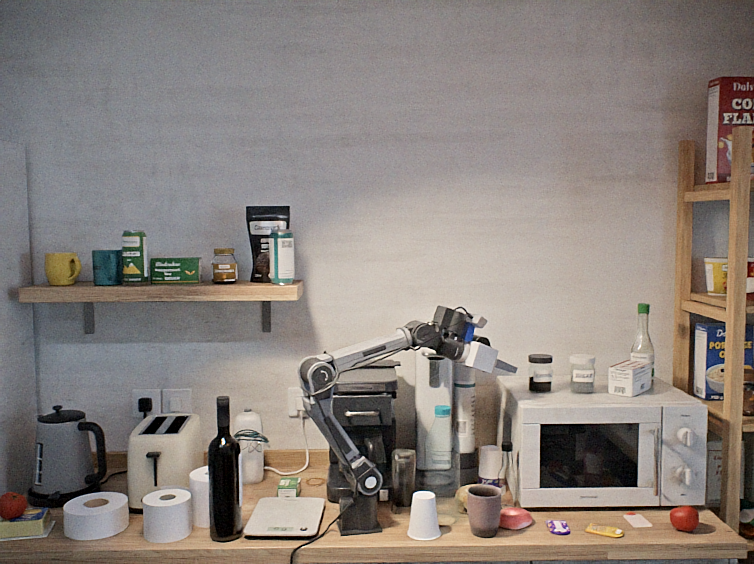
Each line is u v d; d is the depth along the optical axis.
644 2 2.128
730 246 1.844
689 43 2.139
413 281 2.185
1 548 1.669
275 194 2.159
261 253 2.068
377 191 2.162
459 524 1.778
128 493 1.861
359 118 2.144
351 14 2.120
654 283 2.195
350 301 2.188
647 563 1.718
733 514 1.879
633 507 1.876
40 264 2.167
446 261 2.182
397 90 2.139
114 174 2.148
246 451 2.040
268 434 2.218
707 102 2.077
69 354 2.190
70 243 2.163
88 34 2.115
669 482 1.842
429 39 2.128
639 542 1.675
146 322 2.185
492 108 2.147
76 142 2.140
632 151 2.162
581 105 2.149
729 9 2.132
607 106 2.151
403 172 2.159
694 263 2.192
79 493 1.933
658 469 1.795
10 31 2.112
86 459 1.958
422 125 2.148
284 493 1.940
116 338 2.188
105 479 2.103
